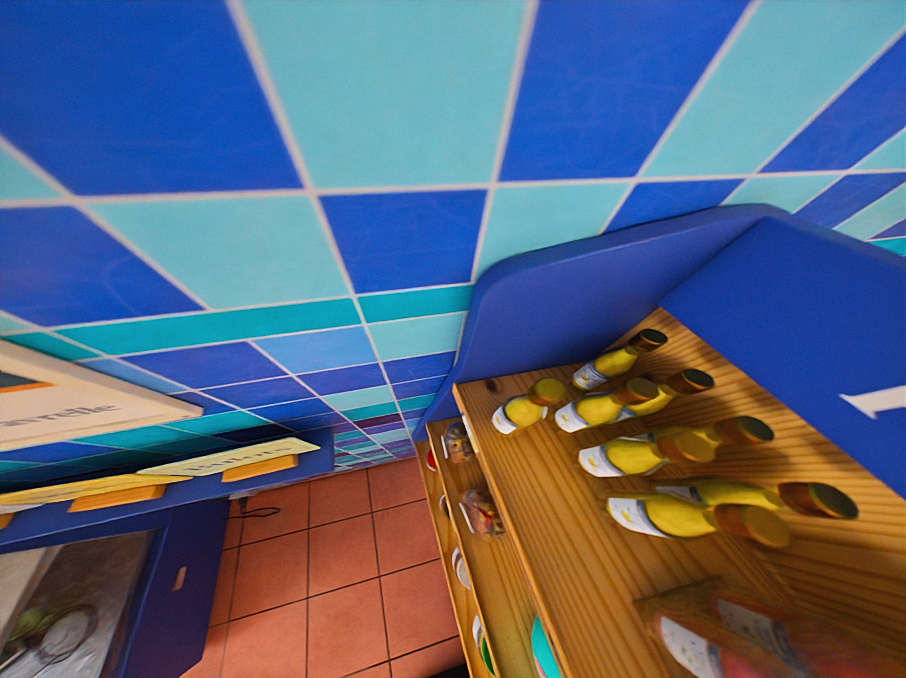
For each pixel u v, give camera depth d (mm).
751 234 240
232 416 434
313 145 138
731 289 264
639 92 149
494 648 436
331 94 123
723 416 314
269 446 460
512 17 114
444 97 132
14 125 110
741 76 153
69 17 91
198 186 143
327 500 1453
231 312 230
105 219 147
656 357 378
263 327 256
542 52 126
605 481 364
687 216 237
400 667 1077
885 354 189
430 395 570
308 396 430
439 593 1227
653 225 236
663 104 157
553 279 246
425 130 143
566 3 113
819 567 265
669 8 122
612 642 265
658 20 125
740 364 271
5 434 311
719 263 268
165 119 118
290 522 1381
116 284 183
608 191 204
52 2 88
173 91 111
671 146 182
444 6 107
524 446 391
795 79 161
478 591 481
